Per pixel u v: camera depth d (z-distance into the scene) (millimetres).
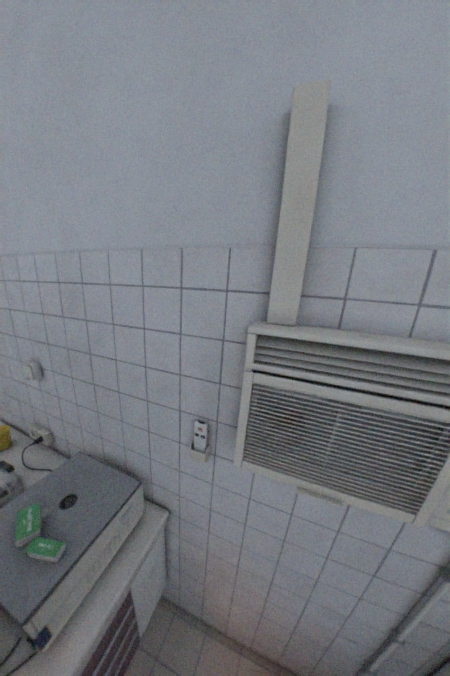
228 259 535
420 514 374
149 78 496
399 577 570
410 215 385
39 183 726
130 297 684
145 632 1012
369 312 447
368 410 405
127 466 933
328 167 415
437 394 341
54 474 791
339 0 332
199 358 642
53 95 613
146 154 552
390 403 350
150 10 451
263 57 402
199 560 916
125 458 925
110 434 919
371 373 384
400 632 596
